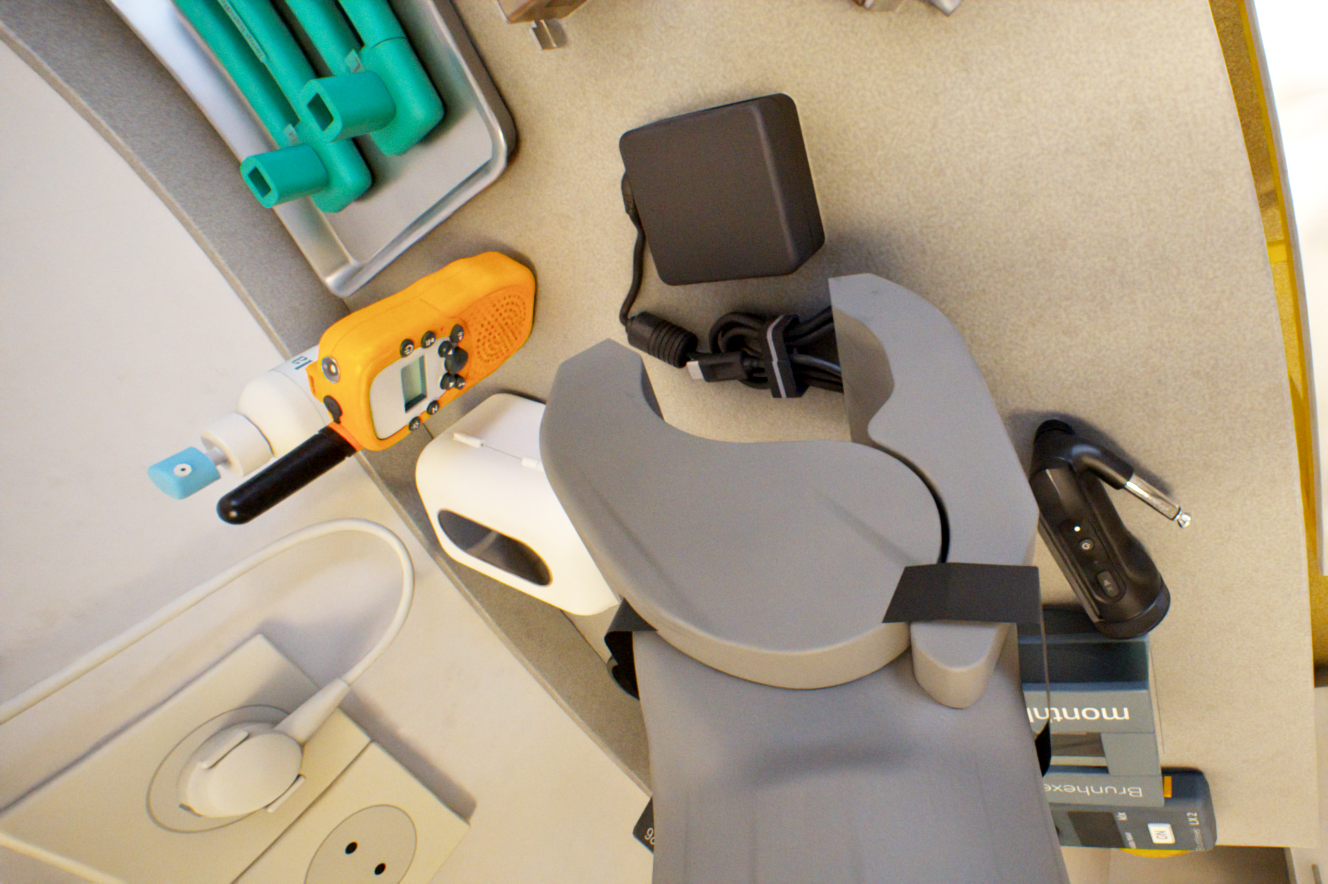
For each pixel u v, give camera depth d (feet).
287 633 0.948
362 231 0.988
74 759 0.746
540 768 1.290
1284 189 0.989
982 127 0.636
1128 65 0.563
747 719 0.295
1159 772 0.829
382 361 0.670
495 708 1.241
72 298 0.814
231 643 0.882
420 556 1.184
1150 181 0.611
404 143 0.805
